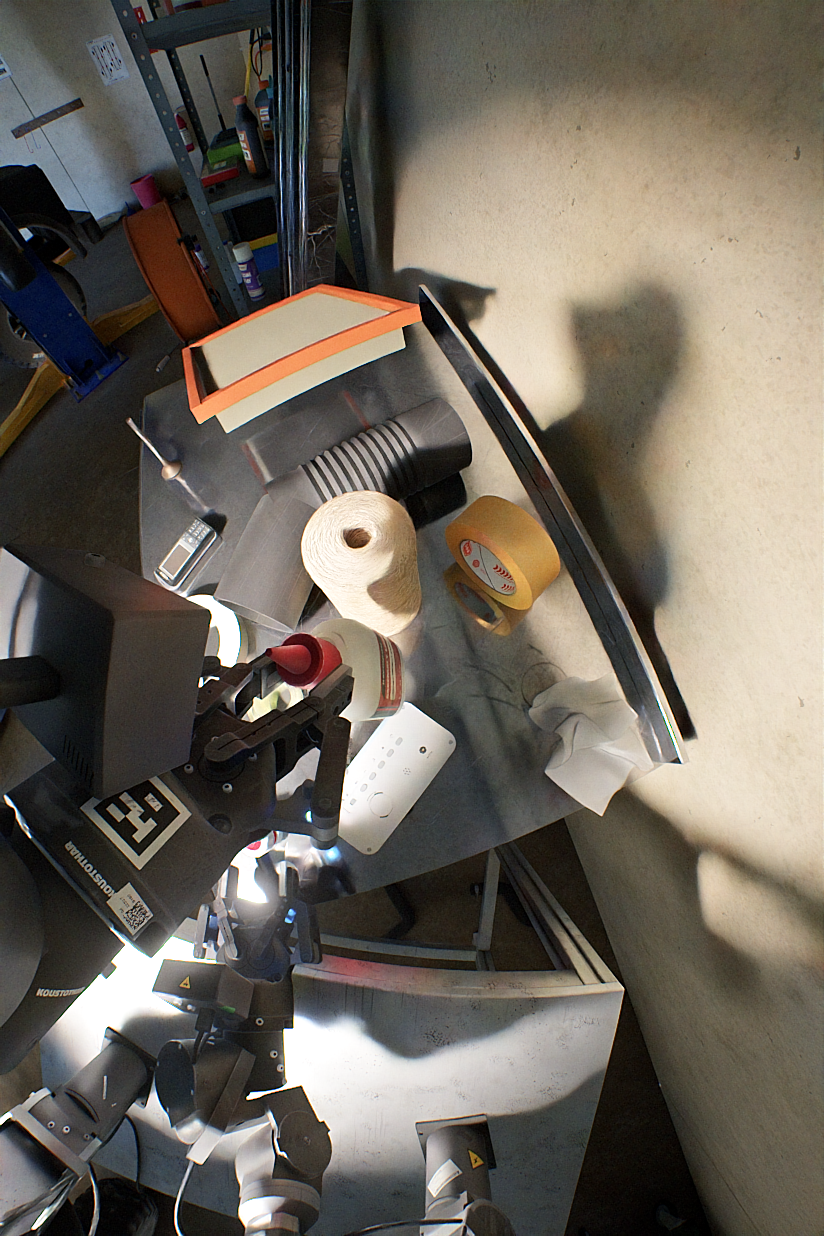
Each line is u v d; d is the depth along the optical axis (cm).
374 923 112.0
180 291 135.3
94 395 182.0
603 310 32.0
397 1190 20.9
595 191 23.8
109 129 203.0
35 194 114.2
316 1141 15.9
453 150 36.9
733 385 23.1
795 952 28.0
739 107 10.5
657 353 28.7
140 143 231.8
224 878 34.1
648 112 14.9
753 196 13.5
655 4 9.2
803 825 27.1
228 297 204.2
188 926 33.5
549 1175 21.4
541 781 42.6
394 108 42.1
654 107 14.3
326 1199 20.1
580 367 40.1
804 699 25.7
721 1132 45.7
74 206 254.6
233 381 33.0
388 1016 28.7
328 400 57.9
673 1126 79.6
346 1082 26.0
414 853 40.4
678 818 51.2
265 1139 14.8
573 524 47.4
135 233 109.8
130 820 9.1
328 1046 27.4
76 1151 12.9
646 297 26.4
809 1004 25.1
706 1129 53.4
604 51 13.7
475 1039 27.9
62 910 6.8
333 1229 18.5
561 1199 20.0
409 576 35.4
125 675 7.0
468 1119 24.2
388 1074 26.5
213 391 32.6
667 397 30.2
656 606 44.2
